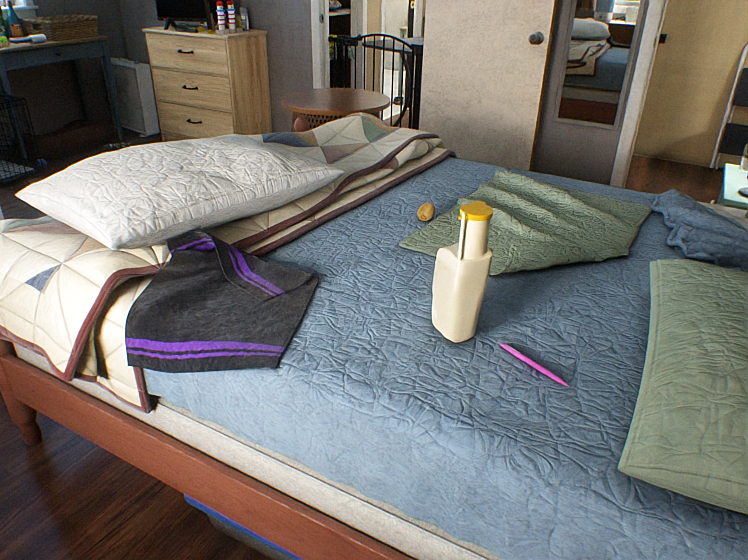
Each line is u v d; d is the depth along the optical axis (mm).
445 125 3512
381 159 1821
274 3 3828
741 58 3700
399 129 2129
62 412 1420
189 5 3853
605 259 1394
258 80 4006
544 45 2974
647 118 4155
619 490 783
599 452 843
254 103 4031
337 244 1440
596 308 1195
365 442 925
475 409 921
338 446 963
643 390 832
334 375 988
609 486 788
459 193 1771
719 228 1505
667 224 1569
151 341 1106
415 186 1816
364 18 4303
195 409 1132
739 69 3718
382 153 1875
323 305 1186
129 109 4478
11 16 3746
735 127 3803
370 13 4384
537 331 1114
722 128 3861
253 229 1397
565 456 834
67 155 3968
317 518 1066
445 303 1029
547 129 3309
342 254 1391
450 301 1009
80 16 4048
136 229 1131
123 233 1113
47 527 1408
